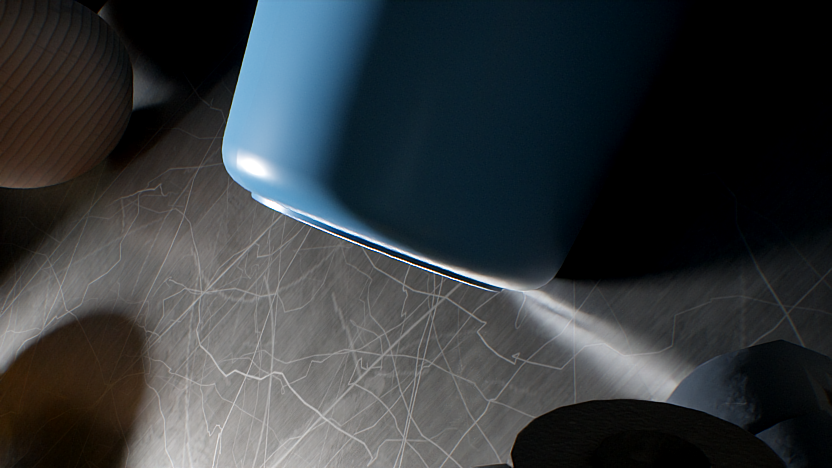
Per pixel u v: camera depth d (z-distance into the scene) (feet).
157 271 1.279
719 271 0.807
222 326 1.173
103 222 1.386
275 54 0.832
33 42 1.308
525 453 0.358
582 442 0.363
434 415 0.948
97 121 1.357
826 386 0.464
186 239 1.258
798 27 0.817
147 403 1.224
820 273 0.756
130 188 1.365
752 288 0.786
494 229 0.815
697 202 0.834
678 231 0.838
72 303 1.383
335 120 0.804
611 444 0.360
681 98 0.868
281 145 0.820
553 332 0.890
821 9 0.809
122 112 1.367
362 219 0.808
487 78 0.791
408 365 0.983
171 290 1.251
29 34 1.307
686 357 0.806
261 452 1.080
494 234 0.816
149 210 1.324
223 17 1.329
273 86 0.829
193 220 1.259
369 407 1.001
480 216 0.810
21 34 1.306
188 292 1.229
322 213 0.816
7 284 1.506
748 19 0.847
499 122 0.798
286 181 0.819
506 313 0.926
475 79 0.790
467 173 0.802
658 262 0.843
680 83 0.873
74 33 1.319
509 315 0.924
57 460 1.312
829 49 0.796
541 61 0.796
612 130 0.831
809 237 0.768
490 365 0.923
